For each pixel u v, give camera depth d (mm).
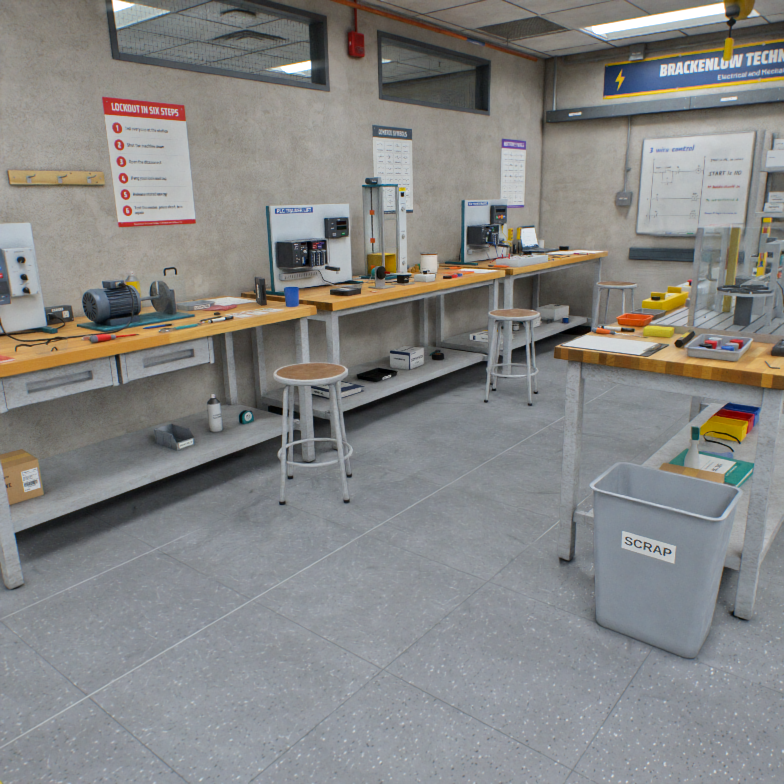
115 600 2443
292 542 2830
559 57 6364
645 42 5842
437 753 1741
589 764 1697
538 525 2931
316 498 3242
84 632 2264
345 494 3176
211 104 3696
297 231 3931
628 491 2304
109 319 2951
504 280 5133
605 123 6235
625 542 2088
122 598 2454
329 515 3065
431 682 1996
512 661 2079
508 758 1721
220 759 1736
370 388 4292
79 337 2775
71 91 3113
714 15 5167
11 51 2895
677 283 6152
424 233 5385
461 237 5339
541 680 1995
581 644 2150
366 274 4576
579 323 6470
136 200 3441
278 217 3803
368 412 4530
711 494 2133
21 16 2904
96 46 3169
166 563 2686
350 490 3323
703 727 1807
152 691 1984
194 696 1960
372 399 4175
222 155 3802
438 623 2272
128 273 3470
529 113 6378
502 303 6535
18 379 2418
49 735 1827
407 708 1896
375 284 4093
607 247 6482
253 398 4257
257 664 2090
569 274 6786
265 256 4156
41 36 2978
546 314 6502
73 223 3213
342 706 1909
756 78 5415
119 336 2732
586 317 6602
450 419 4352
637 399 4689
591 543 2770
